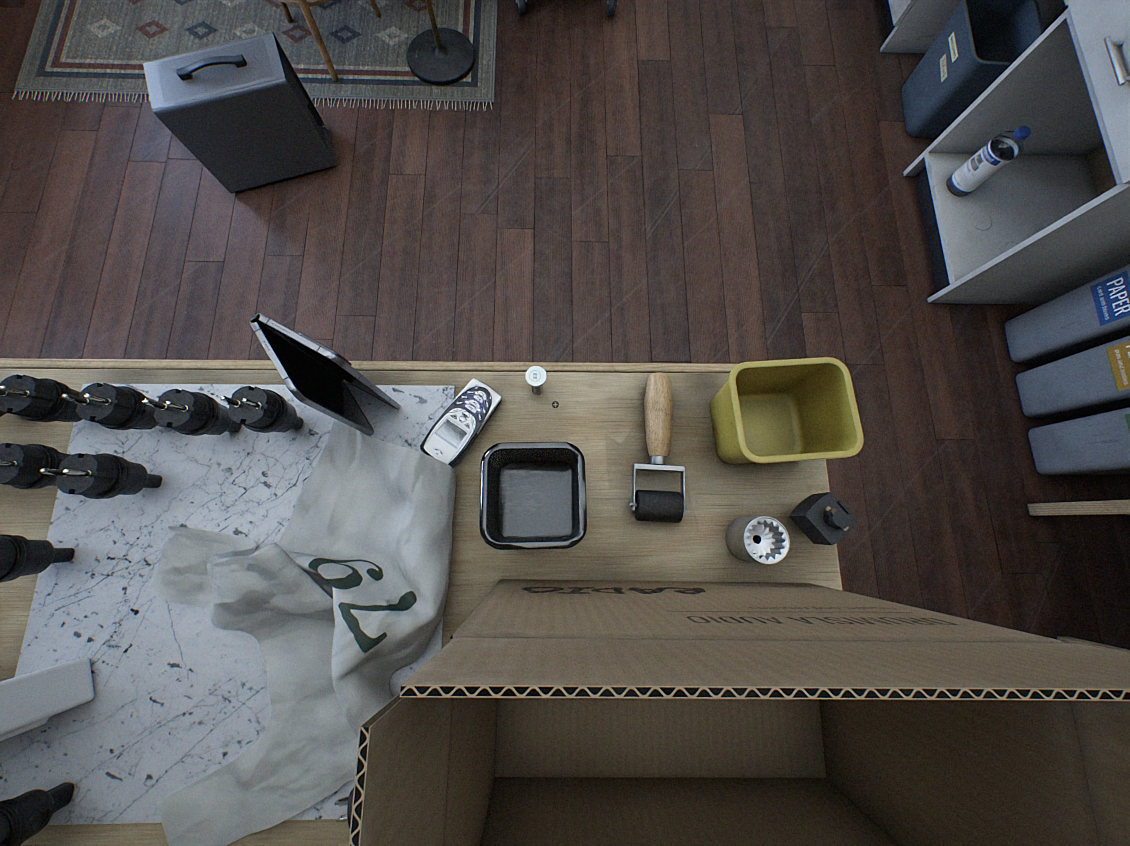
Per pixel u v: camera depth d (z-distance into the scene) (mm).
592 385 508
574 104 1679
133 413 424
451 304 1495
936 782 308
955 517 1391
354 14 1733
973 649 209
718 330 1502
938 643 223
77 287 1471
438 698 202
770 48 1761
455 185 1591
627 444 495
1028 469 1430
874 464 1420
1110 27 1028
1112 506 1192
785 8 1806
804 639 232
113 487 410
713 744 431
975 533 1383
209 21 1706
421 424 491
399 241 1539
